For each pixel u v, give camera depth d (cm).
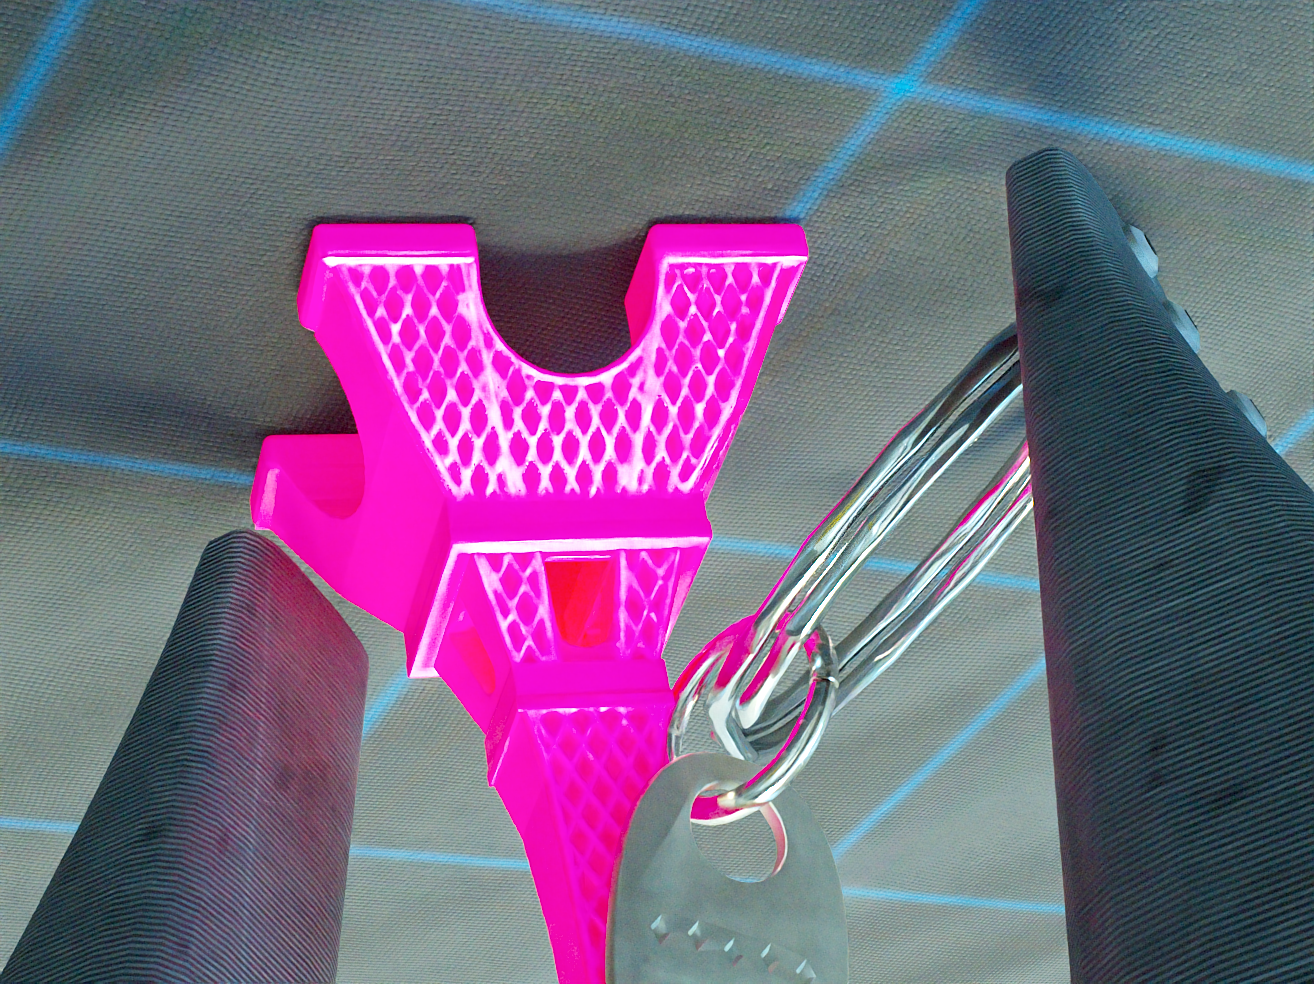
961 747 23.7
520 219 17.9
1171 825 13.0
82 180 17.1
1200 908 12.6
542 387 17.8
